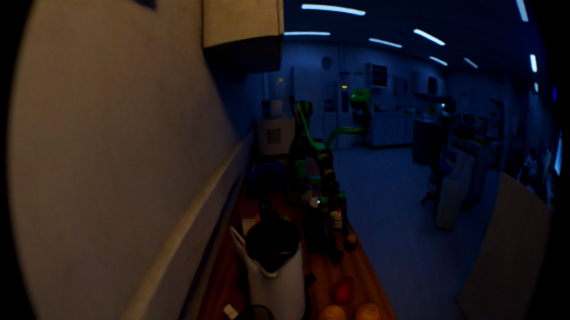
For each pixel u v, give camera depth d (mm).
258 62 924
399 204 2238
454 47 2298
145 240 231
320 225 657
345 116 4677
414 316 833
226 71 822
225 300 414
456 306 644
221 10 477
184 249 302
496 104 2055
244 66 987
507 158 1719
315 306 392
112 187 165
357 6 2251
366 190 2764
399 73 4648
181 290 259
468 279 604
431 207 1953
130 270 174
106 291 109
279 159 1474
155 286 190
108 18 119
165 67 314
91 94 116
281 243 307
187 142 435
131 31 183
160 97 304
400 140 4579
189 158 444
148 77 256
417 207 2058
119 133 185
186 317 305
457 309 615
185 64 410
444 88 4404
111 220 154
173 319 208
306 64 4604
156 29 258
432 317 729
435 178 2471
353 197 2632
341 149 4902
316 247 577
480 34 1099
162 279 210
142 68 234
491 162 2150
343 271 481
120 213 177
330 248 551
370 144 4765
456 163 1778
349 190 2841
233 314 367
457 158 1751
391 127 4476
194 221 364
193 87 469
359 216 2190
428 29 2174
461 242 1165
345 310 364
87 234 100
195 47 464
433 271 1093
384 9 2115
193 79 466
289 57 4547
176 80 369
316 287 447
